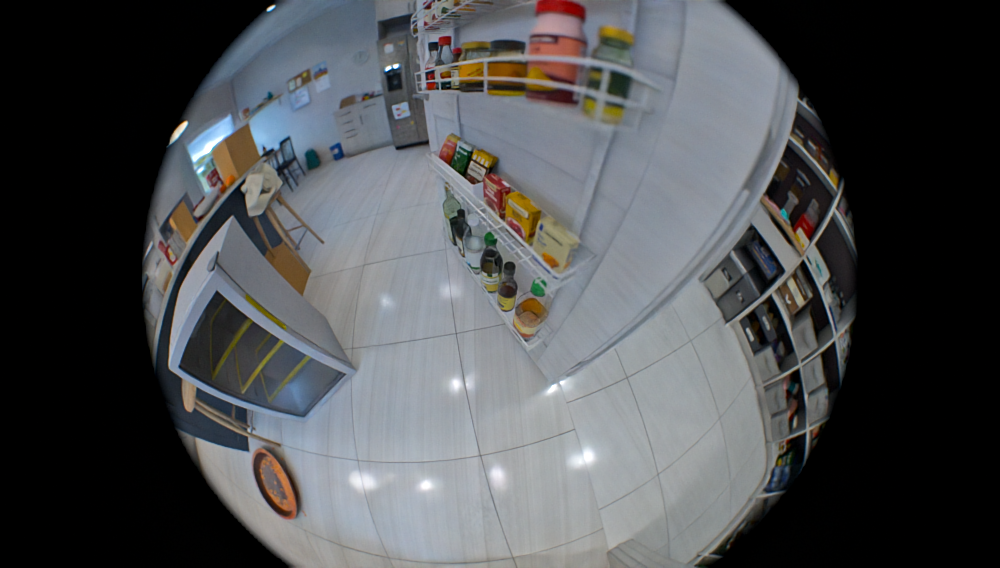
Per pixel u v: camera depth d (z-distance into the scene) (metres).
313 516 0.295
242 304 0.299
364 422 0.738
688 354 0.943
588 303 0.444
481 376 0.925
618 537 0.366
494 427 0.785
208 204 0.356
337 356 0.782
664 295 0.330
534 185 0.435
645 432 0.719
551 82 0.155
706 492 0.364
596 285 0.399
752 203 0.137
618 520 0.441
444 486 0.605
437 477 0.629
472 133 0.532
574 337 0.555
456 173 0.524
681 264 0.223
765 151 0.077
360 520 0.397
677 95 0.119
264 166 0.704
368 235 1.484
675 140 0.156
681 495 0.427
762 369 0.640
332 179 2.225
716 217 0.155
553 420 0.802
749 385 0.710
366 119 2.286
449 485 0.610
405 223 1.558
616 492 0.550
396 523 0.439
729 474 0.364
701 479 0.444
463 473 0.651
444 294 1.185
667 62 0.102
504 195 0.425
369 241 1.441
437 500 0.557
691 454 0.575
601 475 0.620
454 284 1.227
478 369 0.944
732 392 0.726
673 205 0.201
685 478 0.492
